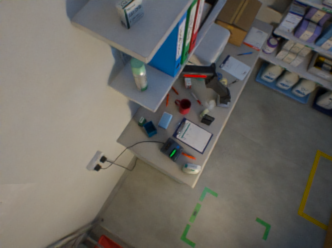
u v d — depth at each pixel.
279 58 1.952
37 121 0.535
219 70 1.400
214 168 2.032
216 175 2.008
